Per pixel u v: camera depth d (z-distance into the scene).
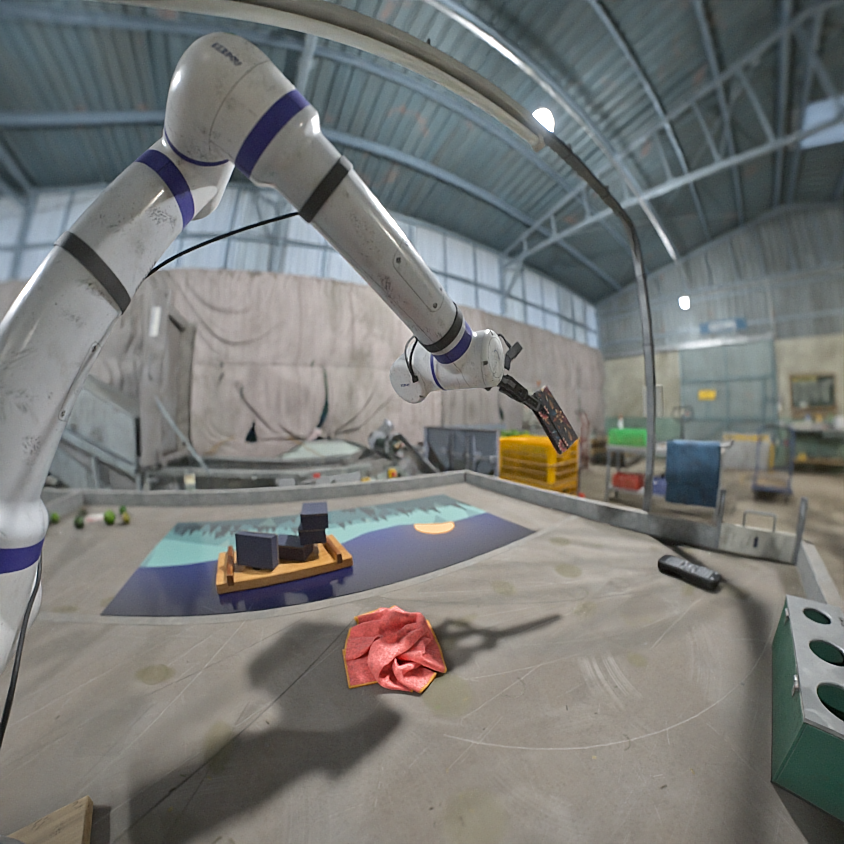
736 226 3.699
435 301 0.423
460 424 4.857
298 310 3.494
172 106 0.145
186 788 0.137
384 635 0.501
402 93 2.453
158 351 1.564
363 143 2.995
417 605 0.621
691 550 0.655
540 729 0.282
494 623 0.543
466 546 0.936
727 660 0.256
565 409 6.547
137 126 1.564
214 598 0.533
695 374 5.193
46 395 0.128
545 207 4.418
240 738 0.234
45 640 0.186
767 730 0.121
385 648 0.424
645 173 3.293
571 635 0.468
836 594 0.171
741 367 4.097
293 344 3.474
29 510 0.115
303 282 3.553
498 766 0.237
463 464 3.379
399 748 0.272
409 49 0.341
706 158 2.553
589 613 0.522
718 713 0.185
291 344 3.461
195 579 0.585
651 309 6.218
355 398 3.913
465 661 0.441
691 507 2.750
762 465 3.501
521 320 5.983
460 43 1.885
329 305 3.717
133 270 0.204
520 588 0.667
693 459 0.730
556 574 0.710
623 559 0.719
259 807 0.154
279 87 0.182
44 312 0.114
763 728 0.127
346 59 1.868
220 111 0.164
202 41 0.114
